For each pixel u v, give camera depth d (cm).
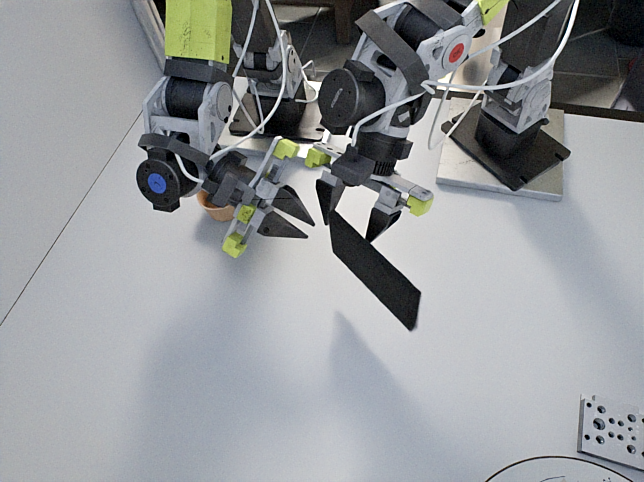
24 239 72.2
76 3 73.4
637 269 65.7
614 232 69.3
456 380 59.9
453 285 67.1
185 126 53.0
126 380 64.1
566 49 211.3
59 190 77.2
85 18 75.7
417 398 59.2
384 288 56.0
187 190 54.1
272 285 69.9
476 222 72.5
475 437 56.1
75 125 78.0
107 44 81.6
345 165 48.6
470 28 46.6
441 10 44.8
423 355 62.1
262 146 83.2
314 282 69.5
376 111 47.1
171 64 54.1
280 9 250.0
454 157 77.7
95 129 82.6
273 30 67.7
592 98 193.3
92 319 69.7
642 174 74.4
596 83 197.8
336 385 61.0
